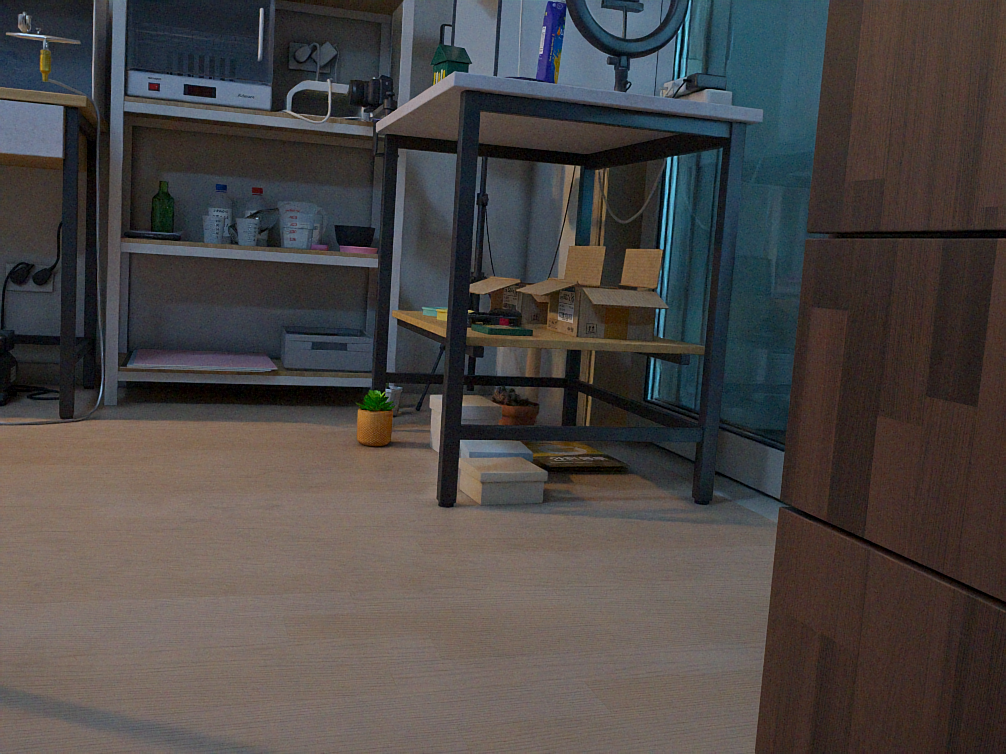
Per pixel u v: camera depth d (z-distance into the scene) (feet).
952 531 1.896
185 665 3.386
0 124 7.192
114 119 8.150
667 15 6.363
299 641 3.657
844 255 2.238
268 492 5.822
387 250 7.854
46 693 3.114
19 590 3.983
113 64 8.096
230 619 3.825
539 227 10.191
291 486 6.004
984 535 1.819
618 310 6.324
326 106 9.286
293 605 4.019
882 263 2.113
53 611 3.787
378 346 7.930
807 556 2.337
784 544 2.429
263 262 9.781
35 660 3.347
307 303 9.956
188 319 9.644
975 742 1.825
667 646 3.848
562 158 8.195
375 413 7.321
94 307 9.140
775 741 2.441
